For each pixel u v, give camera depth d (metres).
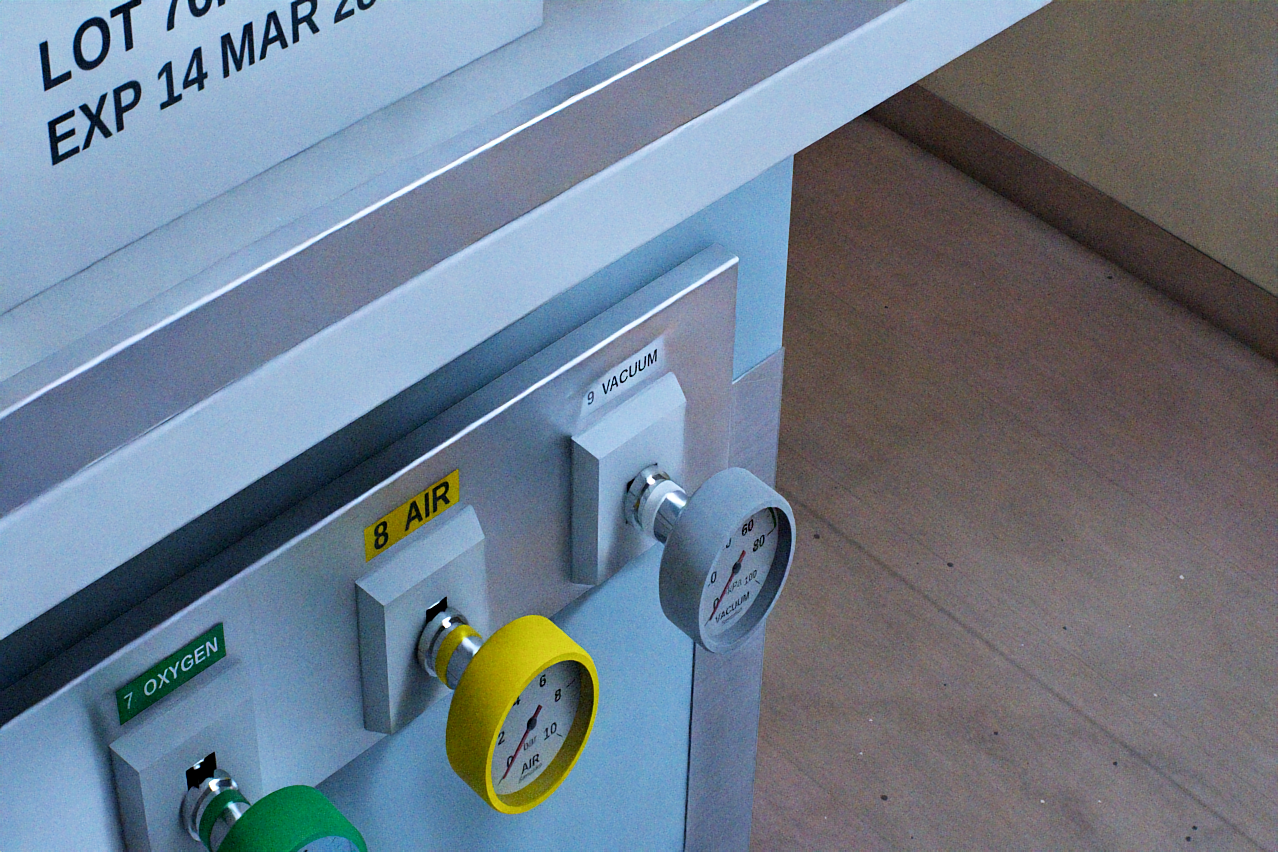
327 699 0.829
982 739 2.723
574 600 0.963
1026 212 3.659
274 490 0.788
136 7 0.397
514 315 0.439
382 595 0.814
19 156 0.389
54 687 0.719
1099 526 3.043
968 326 3.401
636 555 0.928
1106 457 3.162
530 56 0.479
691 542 0.857
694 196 0.470
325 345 0.401
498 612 0.892
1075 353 3.356
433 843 0.953
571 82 0.433
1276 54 3.151
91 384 0.360
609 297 0.897
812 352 3.335
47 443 0.357
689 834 1.124
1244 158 3.267
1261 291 3.325
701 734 1.093
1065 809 2.634
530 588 0.903
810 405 3.235
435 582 0.830
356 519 0.802
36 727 0.715
